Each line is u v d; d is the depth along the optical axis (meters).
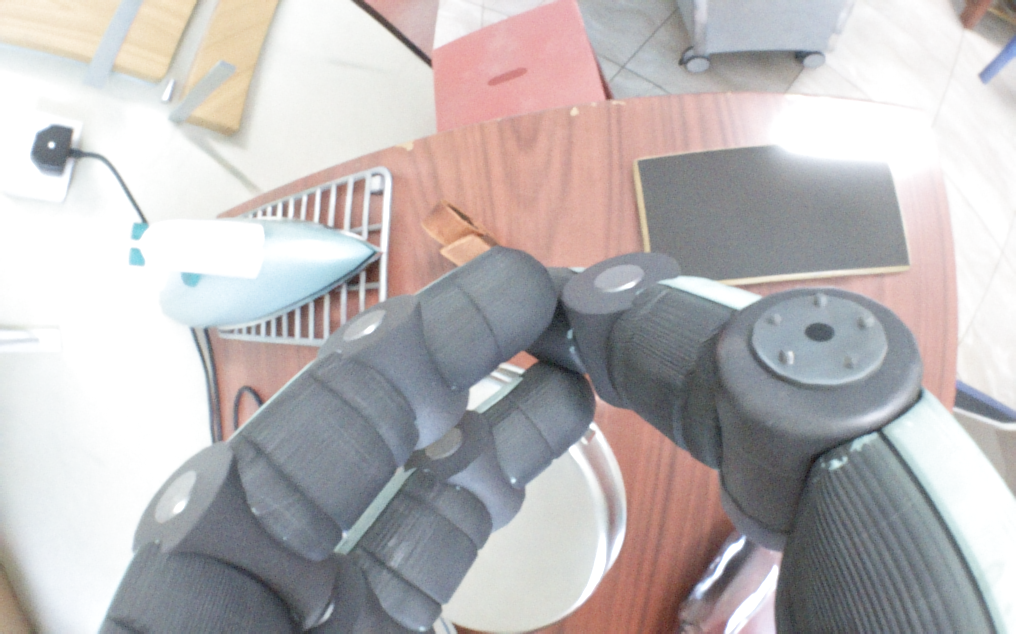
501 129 0.231
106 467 0.260
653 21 0.860
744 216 0.167
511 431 0.077
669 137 0.190
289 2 0.442
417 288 0.256
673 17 0.835
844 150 0.141
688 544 0.184
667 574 0.188
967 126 0.458
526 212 0.225
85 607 0.171
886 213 0.132
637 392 0.058
